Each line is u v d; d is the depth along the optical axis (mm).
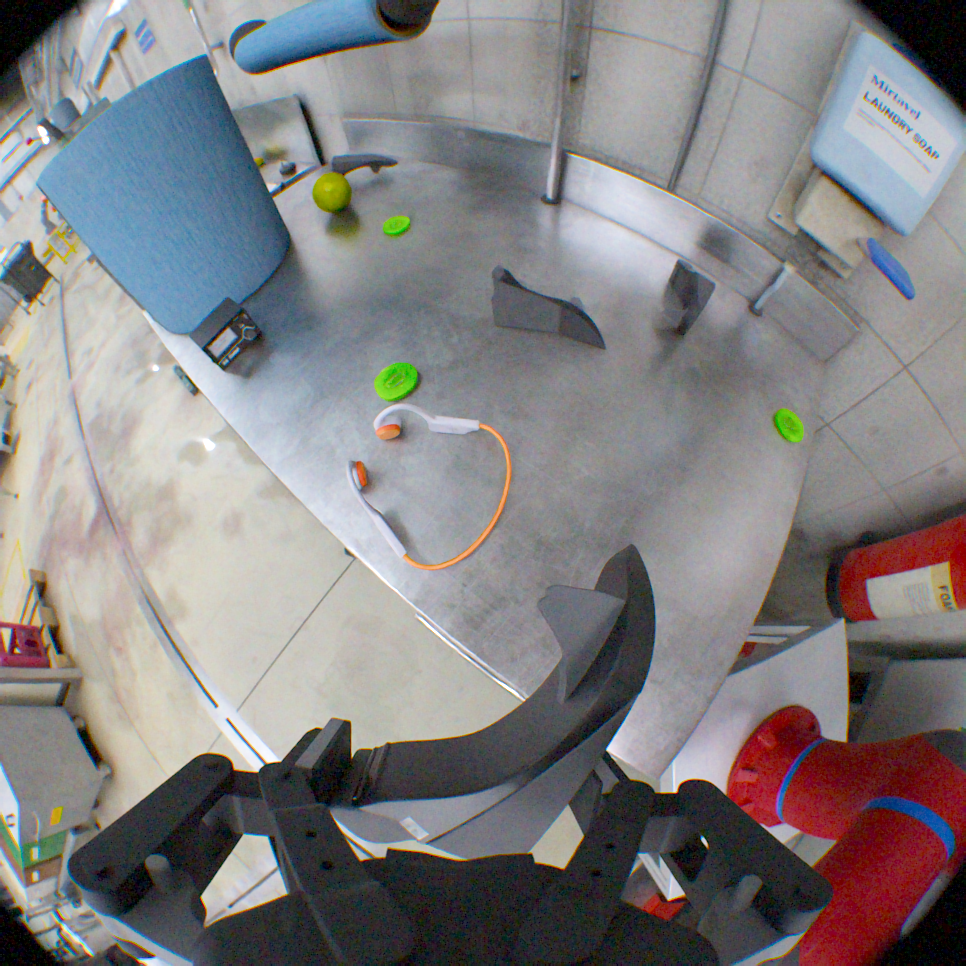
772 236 297
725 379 351
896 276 107
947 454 227
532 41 241
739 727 358
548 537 310
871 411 337
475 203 472
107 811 810
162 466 1398
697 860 50
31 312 2779
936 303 143
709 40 125
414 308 400
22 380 2026
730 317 381
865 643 651
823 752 235
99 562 1265
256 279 428
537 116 362
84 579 1240
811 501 573
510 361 367
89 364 1776
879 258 111
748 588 281
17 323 2903
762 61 107
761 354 361
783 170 212
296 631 1149
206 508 1313
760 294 369
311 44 192
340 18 149
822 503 549
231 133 253
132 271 290
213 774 57
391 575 308
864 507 451
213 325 359
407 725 1039
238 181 306
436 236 445
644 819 57
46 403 1750
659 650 273
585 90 284
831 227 182
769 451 321
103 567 1256
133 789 892
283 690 1083
